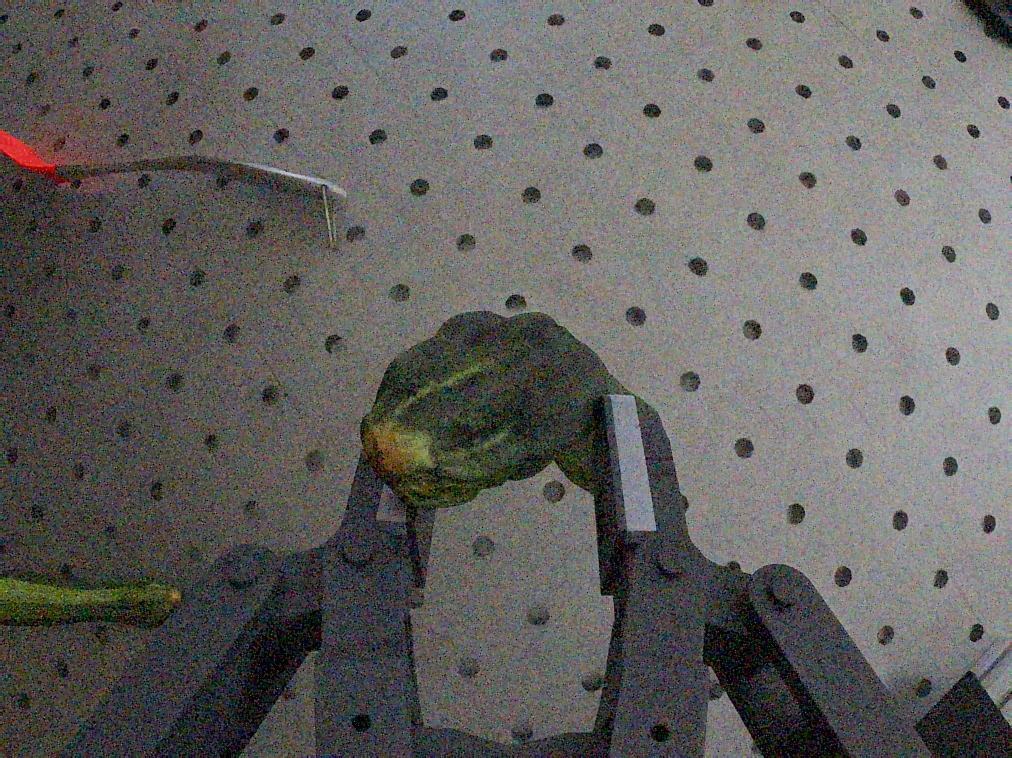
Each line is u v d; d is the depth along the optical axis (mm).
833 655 83
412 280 372
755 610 90
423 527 113
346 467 354
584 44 396
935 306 356
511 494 348
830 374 352
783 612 89
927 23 393
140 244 386
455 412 90
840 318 357
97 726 68
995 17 383
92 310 379
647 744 69
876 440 344
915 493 337
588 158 381
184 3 423
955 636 320
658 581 93
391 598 89
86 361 373
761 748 92
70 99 414
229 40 412
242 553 93
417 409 89
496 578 340
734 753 317
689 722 71
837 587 330
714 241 368
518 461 97
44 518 356
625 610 93
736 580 99
